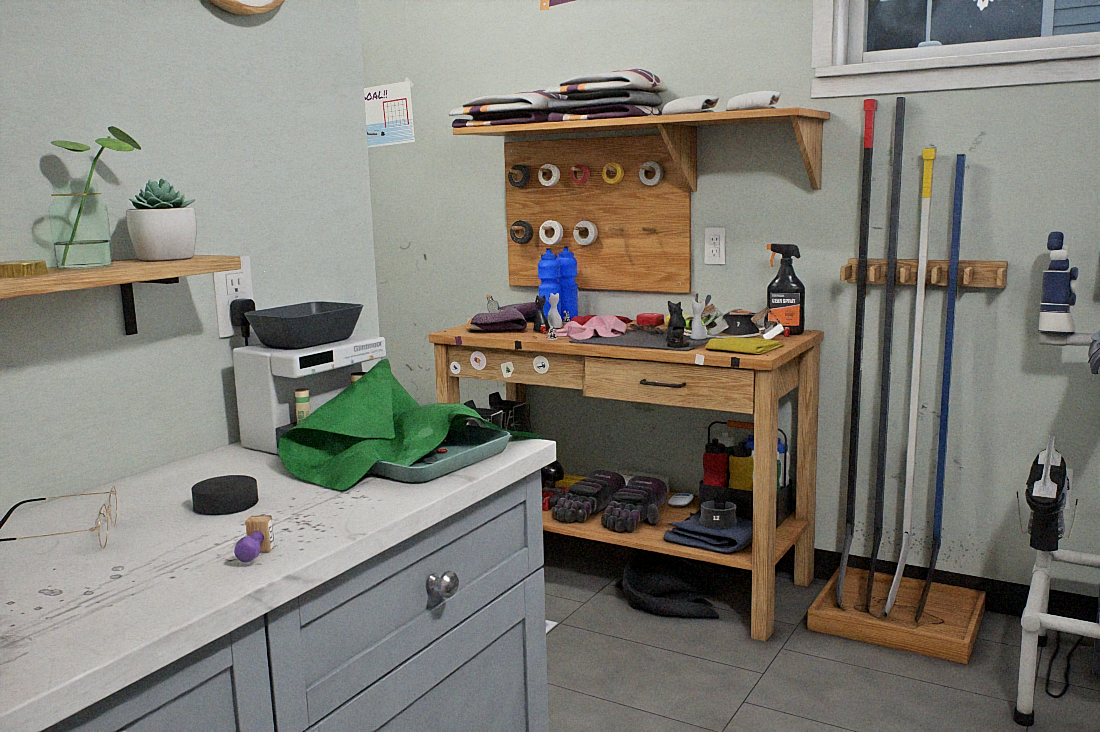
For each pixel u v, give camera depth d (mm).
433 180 3537
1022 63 2487
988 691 2365
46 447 1194
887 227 2744
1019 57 2468
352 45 1603
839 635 2662
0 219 1123
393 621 1151
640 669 2517
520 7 3222
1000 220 2590
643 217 3105
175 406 1354
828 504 2983
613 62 3085
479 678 1324
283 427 1361
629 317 3222
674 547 2763
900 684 2409
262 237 1467
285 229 1506
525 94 2937
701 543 2747
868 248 2781
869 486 2906
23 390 1163
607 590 3000
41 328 1176
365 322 1684
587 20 3105
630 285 3174
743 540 2693
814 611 2688
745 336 2800
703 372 2590
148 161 1287
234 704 943
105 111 1227
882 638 2600
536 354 2880
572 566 3191
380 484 1229
